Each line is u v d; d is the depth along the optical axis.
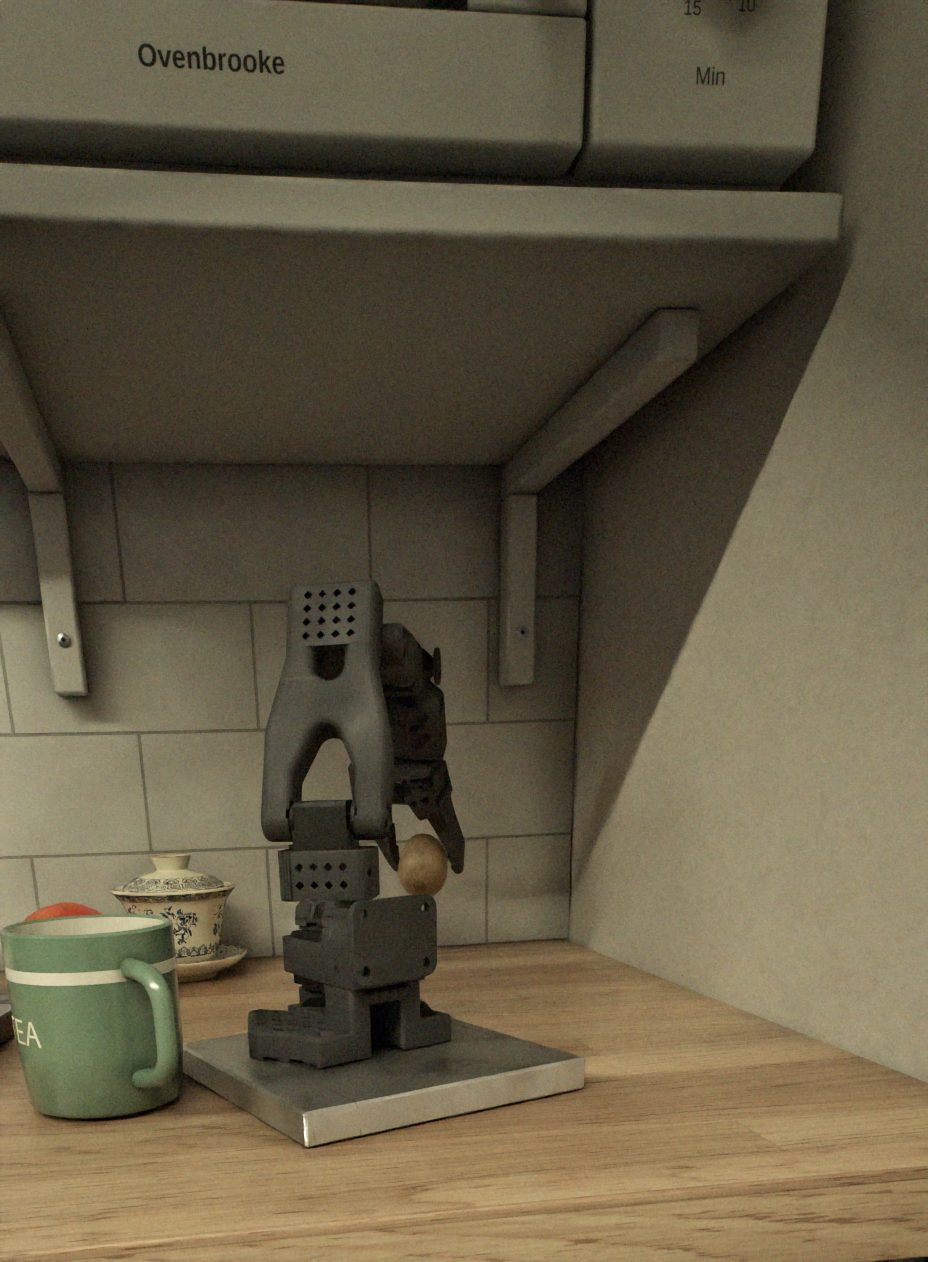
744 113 0.512
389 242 0.506
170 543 0.852
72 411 0.714
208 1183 0.424
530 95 0.496
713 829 0.716
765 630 0.638
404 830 0.948
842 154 0.544
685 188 0.545
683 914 0.768
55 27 0.464
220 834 0.925
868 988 0.566
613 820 0.880
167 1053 0.474
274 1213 0.392
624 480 0.814
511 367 0.665
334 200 0.494
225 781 0.912
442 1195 0.403
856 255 0.538
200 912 0.837
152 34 0.469
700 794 0.730
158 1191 0.418
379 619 0.583
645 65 0.500
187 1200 0.408
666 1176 0.414
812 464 0.583
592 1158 0.436
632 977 0.809
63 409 0.710
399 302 0.569
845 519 0.558
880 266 0.522
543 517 0.889
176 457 0.818
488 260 0.528
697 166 0.526
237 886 0.940
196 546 0.856
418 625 0.899
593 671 0.899
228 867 0.934
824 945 0.601
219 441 0.783
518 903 0.985
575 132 0.503
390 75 0.486
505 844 0.966
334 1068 0.521
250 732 0.903
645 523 0.784
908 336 0.506
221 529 0.855
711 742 0.710
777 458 0.615
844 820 0.575
